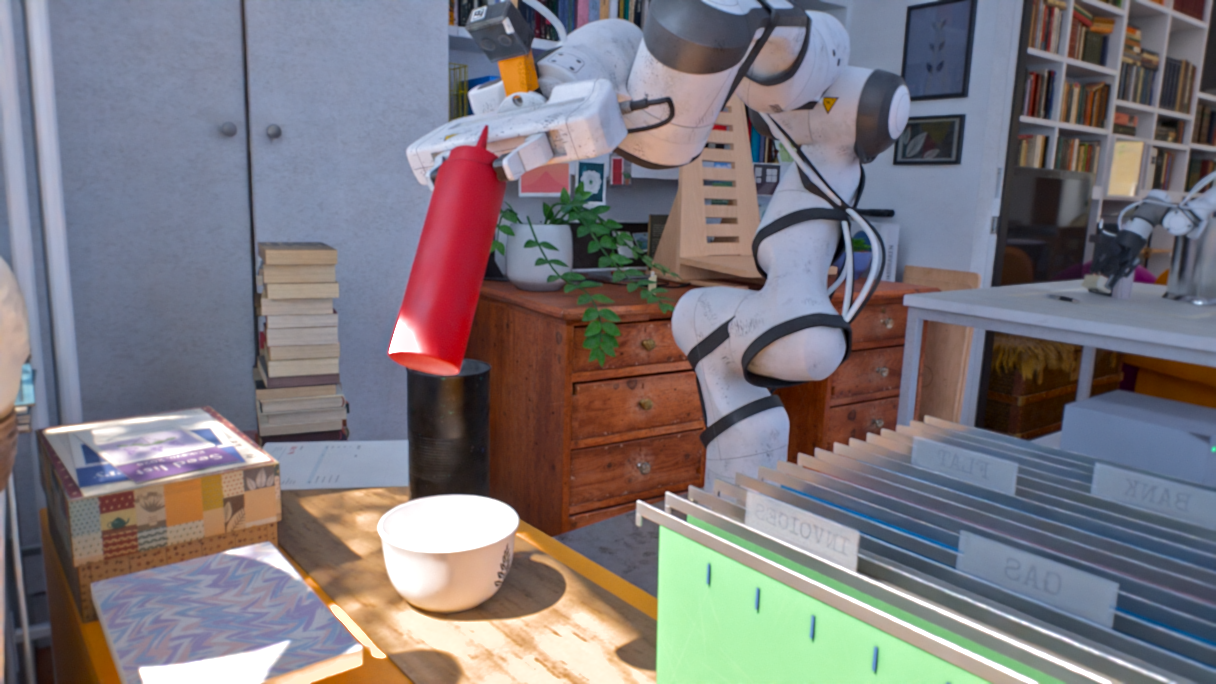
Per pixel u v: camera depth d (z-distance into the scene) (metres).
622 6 2.505
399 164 2.063
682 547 0.348
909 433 0.500
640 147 0.801
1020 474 0.433
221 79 1.801
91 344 1.738
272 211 1.883
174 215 1.791
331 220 1.975
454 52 2.422
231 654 0.600
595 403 1.978
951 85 2.782
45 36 1.106
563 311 1.867
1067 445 2.477
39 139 1.124
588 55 0.761
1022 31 2.745
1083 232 3.858
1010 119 2.799
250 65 1.803
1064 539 0.340
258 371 1.457
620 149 0.822
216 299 1.870
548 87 0.733
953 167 2.814
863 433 2.553
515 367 2.139
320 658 0.599
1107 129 4.490
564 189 2.215
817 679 0.300
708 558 0.336
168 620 0.643
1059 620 0.279
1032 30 3.887
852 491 0.397
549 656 0.734
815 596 0.295
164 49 1.728
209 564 0.738
